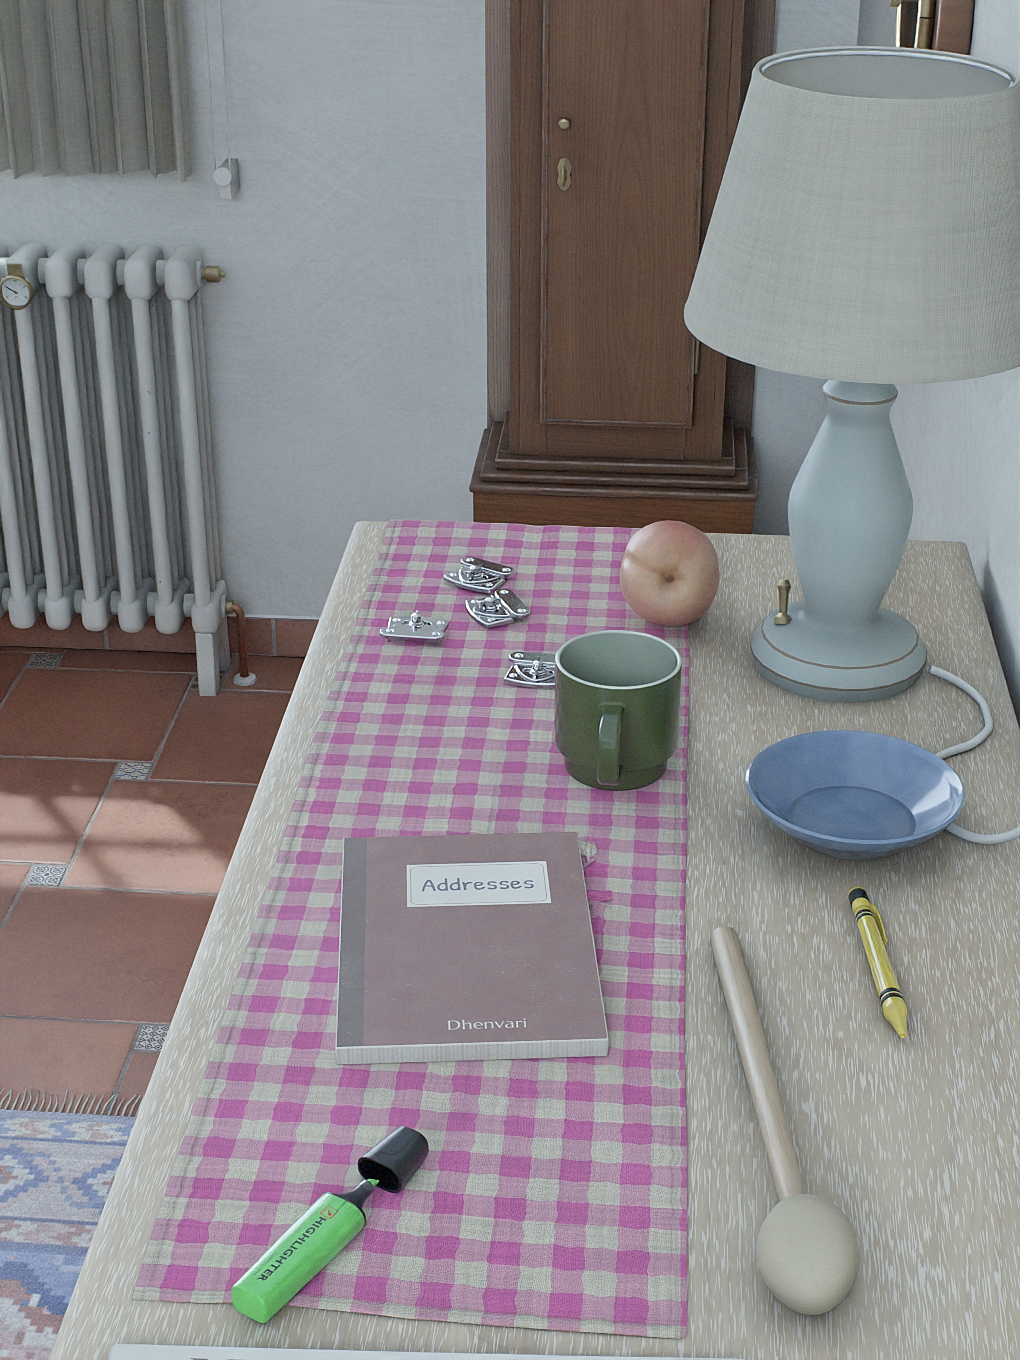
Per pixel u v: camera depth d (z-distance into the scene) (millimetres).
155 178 3271
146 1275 950
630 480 3165
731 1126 1046
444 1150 1028
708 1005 1137
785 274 1274
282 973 1162
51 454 3404
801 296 1271
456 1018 1104
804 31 3078
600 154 2948
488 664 1497
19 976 2817
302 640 3647
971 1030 1116
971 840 1282
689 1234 976
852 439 1395
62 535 3478
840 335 1266
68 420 3321
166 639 3669
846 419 1393
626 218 2990
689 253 3008
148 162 3200
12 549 3442
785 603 1488
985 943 1189
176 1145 1033
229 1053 1097
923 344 1263
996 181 1256
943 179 1238
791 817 1301
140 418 3473
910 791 1317
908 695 1459
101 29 3095
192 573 3608
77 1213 2392
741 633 1547
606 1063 1089
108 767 3324
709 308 1331
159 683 3581
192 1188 1003
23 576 3475
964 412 1843
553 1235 974
